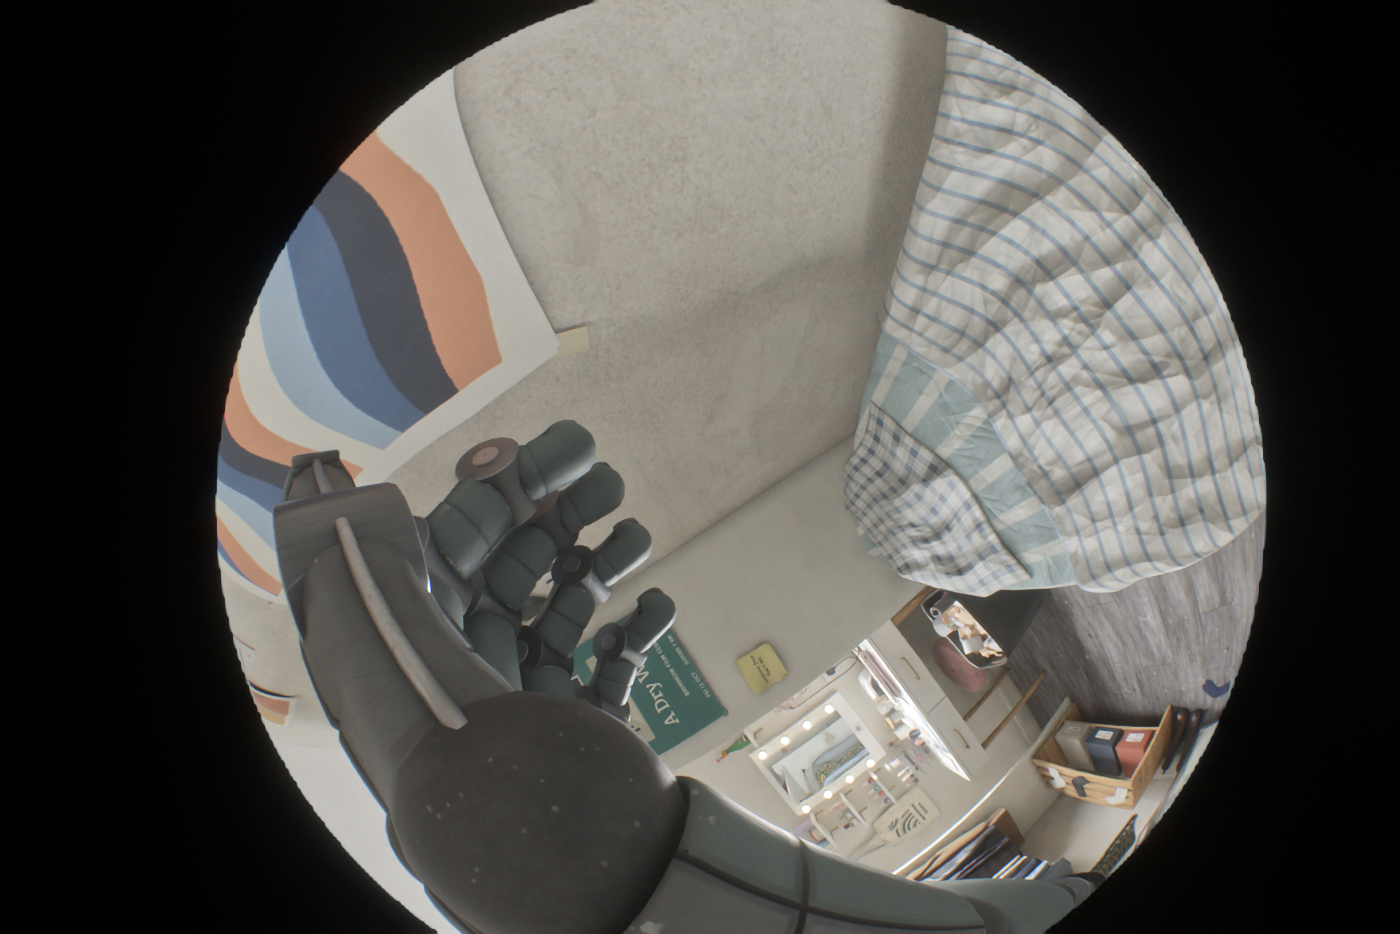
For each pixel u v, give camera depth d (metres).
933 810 1.321
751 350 0.322
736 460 0.516
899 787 1.439
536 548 0.082
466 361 0.152
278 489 0.081
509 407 0.206
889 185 0.210
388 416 0.136
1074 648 1.037
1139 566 0.148
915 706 1.252
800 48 0.073
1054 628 1.134
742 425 0.438
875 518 0.530
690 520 0.603
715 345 0.287
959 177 0.129
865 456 0.456
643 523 0.496
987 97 0.059
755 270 0.237
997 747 1.456
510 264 0.126
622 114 0.091
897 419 0.357
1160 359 0.085
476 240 0.103
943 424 0.300
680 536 0.639
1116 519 0.165
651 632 0.106
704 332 0.266
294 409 0.074
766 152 0.148
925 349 0.265
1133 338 0.098
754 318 0.285
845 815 1.398
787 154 0.154
